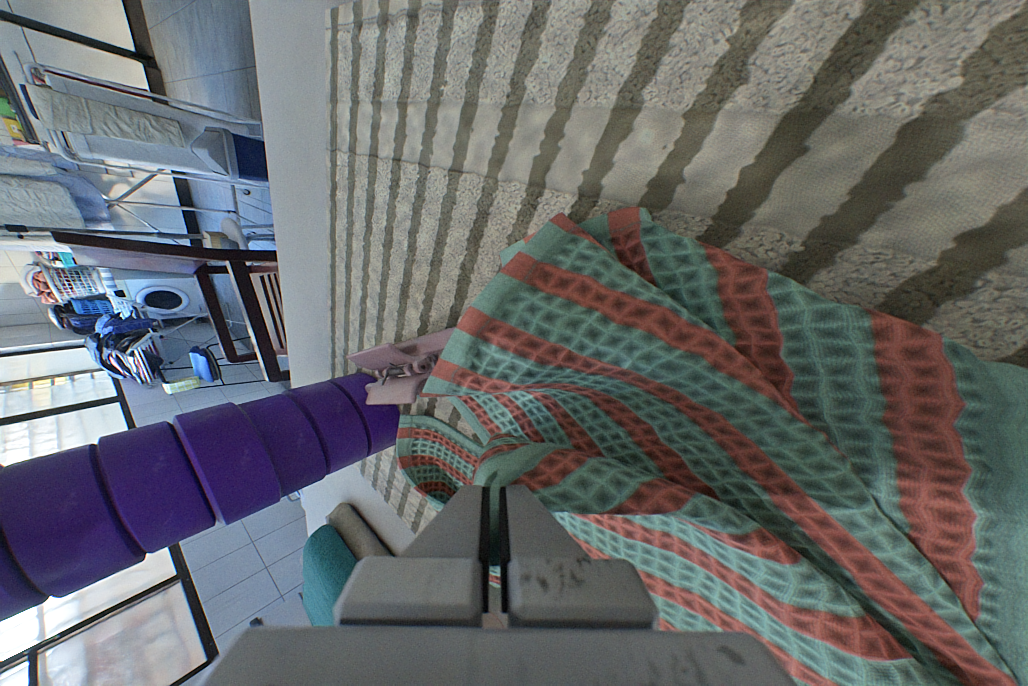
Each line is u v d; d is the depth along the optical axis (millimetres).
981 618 84
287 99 237
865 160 76
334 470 231
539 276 101
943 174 70
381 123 176
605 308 94
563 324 97
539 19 111
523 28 115
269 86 248
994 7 61
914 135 70
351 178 208
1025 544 76
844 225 81
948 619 81
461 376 120
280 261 339
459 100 141
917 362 74
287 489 206
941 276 74
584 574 54
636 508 91
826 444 88
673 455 119
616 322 93
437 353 183
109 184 2897
